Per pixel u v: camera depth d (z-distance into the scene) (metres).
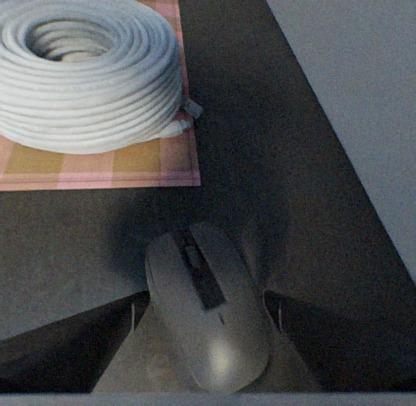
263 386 0.126
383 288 0.164
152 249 0.138
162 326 0.116
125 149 0.190
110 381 0.118
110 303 0.101
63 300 0.132
